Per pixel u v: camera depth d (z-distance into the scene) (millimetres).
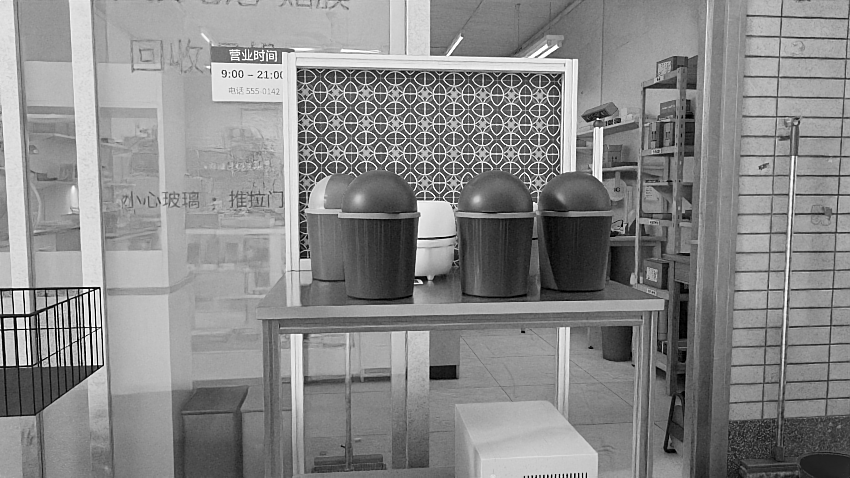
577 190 1464
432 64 1867
